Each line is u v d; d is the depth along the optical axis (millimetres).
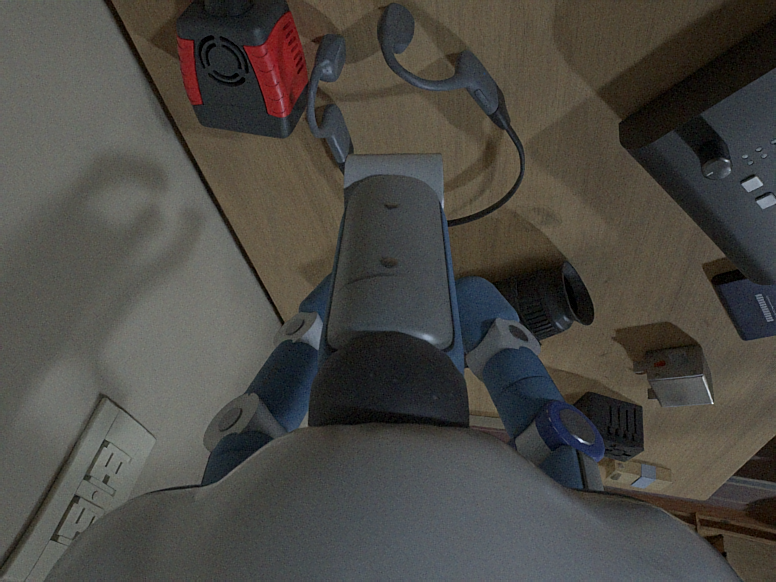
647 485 641
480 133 321
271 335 586
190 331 446
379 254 70
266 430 130
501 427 620
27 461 304
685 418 528
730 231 281
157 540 51
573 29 260
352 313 62
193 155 398
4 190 276
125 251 367
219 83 288
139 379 392
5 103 273
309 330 149
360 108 328
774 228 272
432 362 55
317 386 57
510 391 140
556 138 312
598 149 310
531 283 380
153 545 51
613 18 250
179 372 437
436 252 73
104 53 331
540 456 127
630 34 254
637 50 259
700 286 378
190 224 433
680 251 357
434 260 71
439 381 54
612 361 479
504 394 141
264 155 379
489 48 278
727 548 2719
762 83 217
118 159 353
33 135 289
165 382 421
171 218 410
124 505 59
